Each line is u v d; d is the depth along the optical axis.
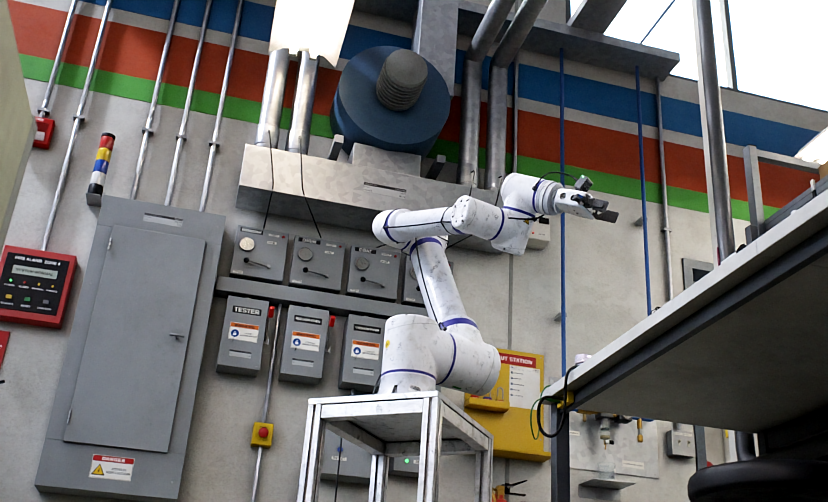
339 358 3.960
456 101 4.696
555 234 4.536
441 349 2.602
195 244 3.815
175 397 3.538
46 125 3.965
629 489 4.092
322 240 4.110
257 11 4.575
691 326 1.887
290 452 3.737
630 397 2.443
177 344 3.624
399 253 4.193
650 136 4.970
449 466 3.902
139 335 3.596
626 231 4.666
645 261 4.527
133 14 4.369
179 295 3.707
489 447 2.625
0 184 1.273
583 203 2.532
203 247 3.819
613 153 4.847
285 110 4.388
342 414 2.372
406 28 4.799
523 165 4.651
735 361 2.141
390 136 4.139
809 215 1.500
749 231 2.970
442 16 4.550
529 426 4.073
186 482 3.577
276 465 3.700
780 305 1.828
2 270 3.640
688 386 2.331
